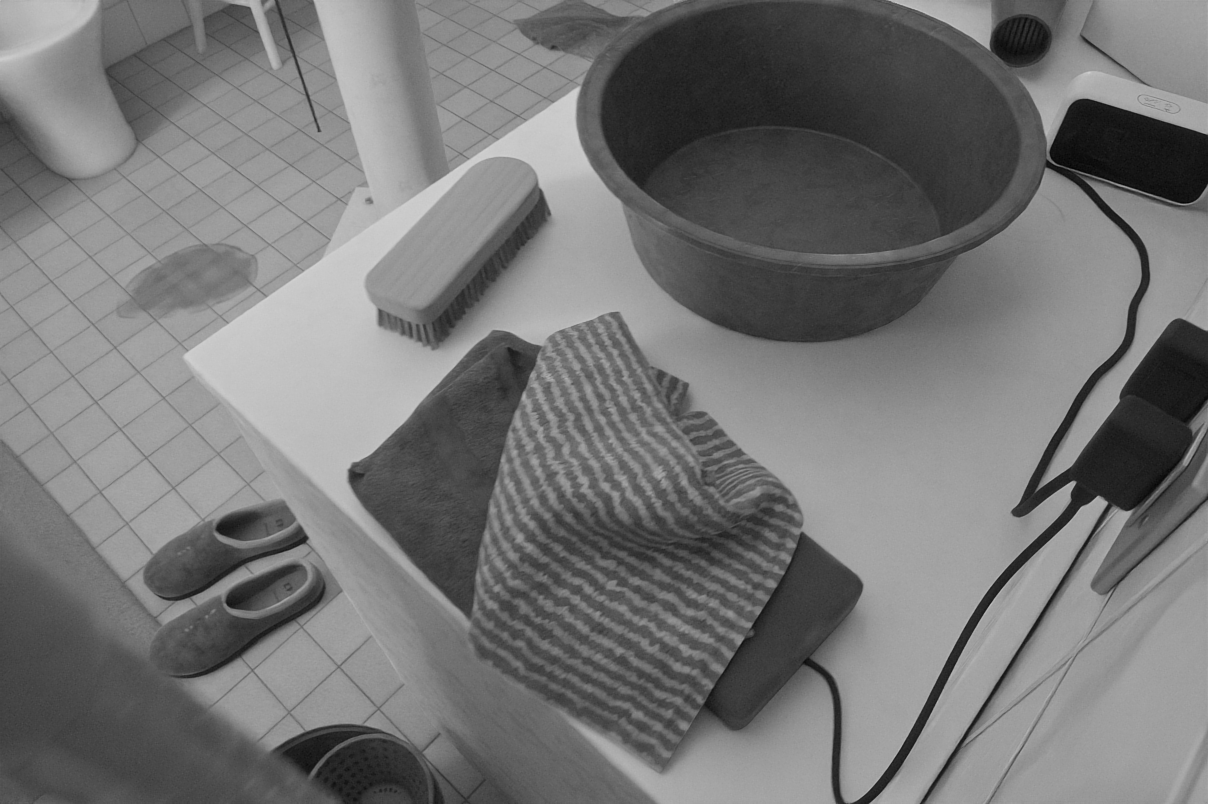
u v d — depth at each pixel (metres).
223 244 1.964
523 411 0.527
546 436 0.504
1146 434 0.299
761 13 0.699
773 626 0.464
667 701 0.454
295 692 1.356
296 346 0.636
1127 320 0.626
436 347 0.632
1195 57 0.739
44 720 0.090
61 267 1.940
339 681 1.365
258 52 2.432
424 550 0.508
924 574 0.517
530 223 0.687
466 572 0.500
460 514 0.516
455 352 0.629
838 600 0.472
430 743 1.305
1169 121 0.651
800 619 0.466
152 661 0.116
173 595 1.434
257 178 2.100
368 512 0.535
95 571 1.480
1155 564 0.277
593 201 0.720
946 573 0.517
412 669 0.938
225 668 1.381
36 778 0.098
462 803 1.253
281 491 0.731
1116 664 0.239
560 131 0.777
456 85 2.301
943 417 0.583
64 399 1.714
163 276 1.909
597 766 0.501
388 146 1.502
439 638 0.621
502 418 0.556
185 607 1.444
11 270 1.940
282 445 0.585
